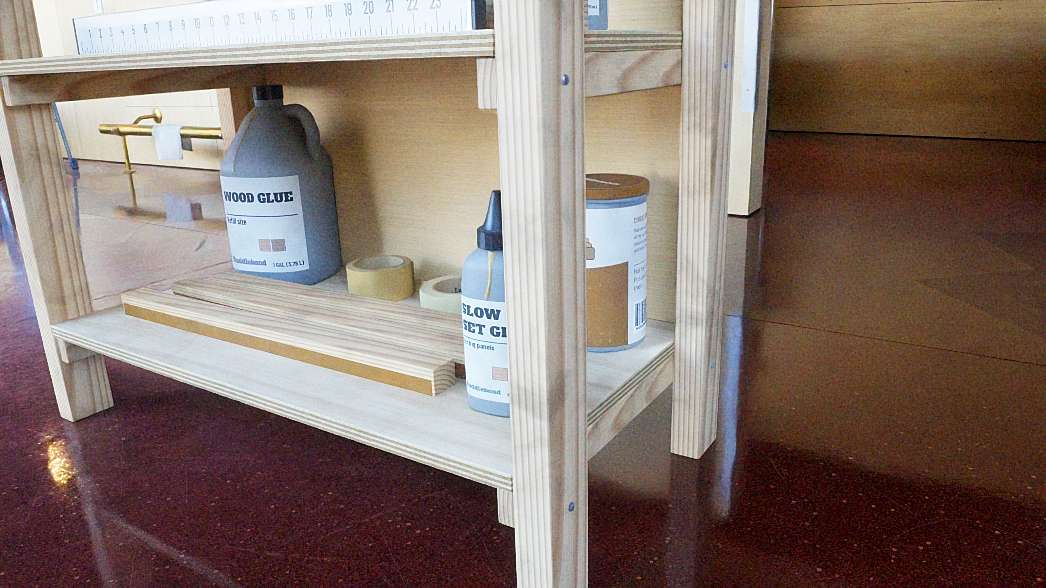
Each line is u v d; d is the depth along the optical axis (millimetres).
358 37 595
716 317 914
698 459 939
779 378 1156
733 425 1019
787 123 4301
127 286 1739
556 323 585
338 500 876
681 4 852
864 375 1155
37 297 1033
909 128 3969
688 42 803
